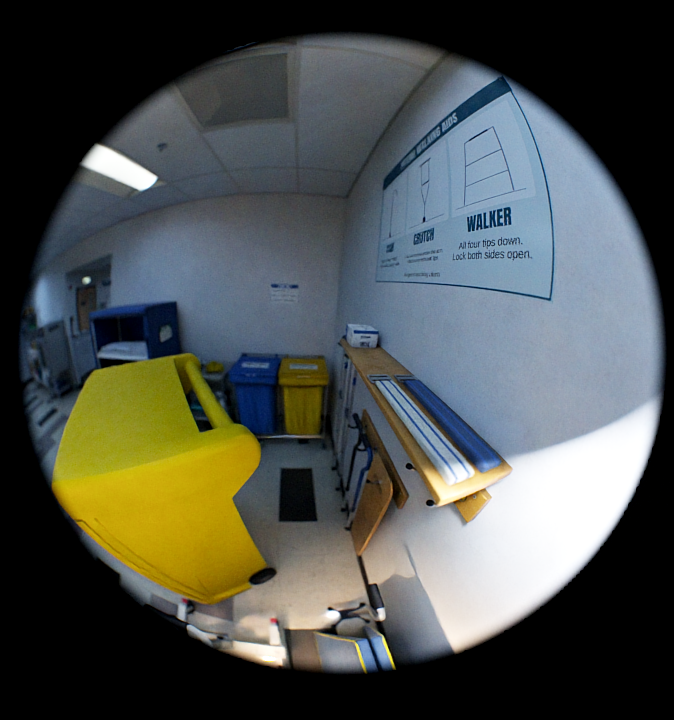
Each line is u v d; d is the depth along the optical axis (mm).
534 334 246
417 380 583
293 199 1796
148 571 191
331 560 967
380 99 461
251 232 1837
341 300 1984
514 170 198
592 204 79
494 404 328
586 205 91
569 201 119
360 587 755
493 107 136
